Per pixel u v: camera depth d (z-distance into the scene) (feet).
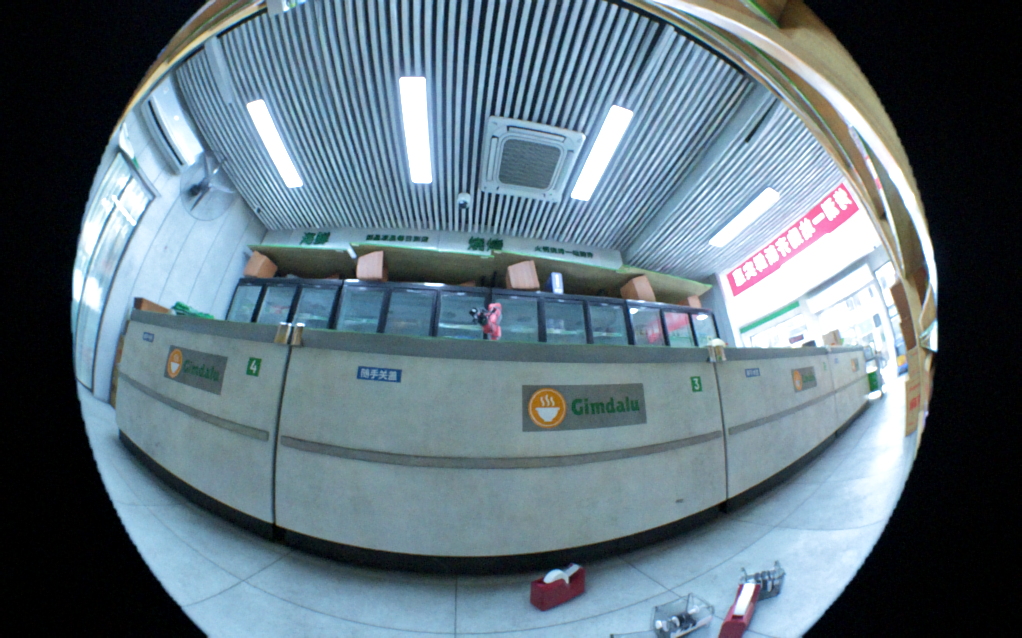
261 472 2.022
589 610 1.438
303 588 1.259
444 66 5.723
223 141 5.376
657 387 3.148
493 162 8.162
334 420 2.445
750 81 4.244
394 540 2.074
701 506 2.567
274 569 1.333
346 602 1.293
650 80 5.157
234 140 5.556
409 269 11.452
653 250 11.854
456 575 2.114
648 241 11.318
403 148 8.372
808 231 7.351
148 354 1.979
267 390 2.391
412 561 2.078
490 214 10.814
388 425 2.537
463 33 4.378
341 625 0.983
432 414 2.659
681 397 3.142
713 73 4.345
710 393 3.231
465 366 2.911
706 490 2.662
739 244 10.475
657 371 3.236
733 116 5.421
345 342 2.703
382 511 2.177
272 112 5.247
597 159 7.991
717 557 1.690
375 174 8.588
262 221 9.769
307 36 3.538
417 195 10.631
